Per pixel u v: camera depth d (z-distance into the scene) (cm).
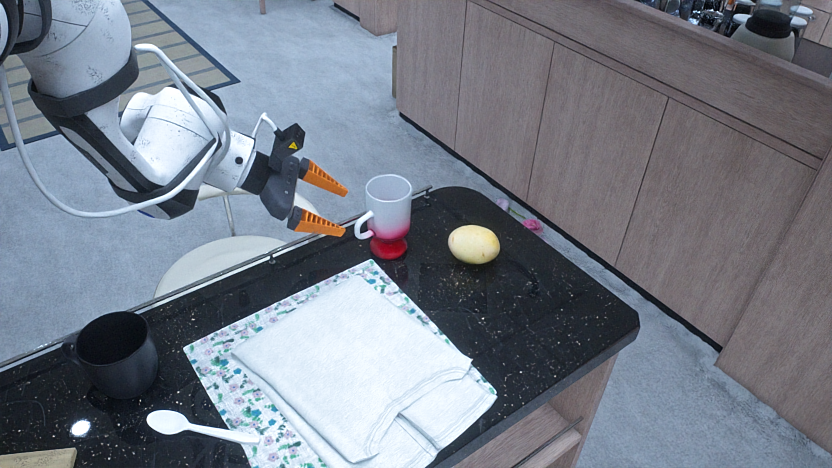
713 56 180.0
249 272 102.2
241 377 86.1
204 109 79.5
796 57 201.1
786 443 192.5
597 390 106.0
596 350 91.8
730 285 203.9
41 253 248.7
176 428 79.4
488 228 112.8
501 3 242.9
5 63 377.3
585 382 108.0
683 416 199.5
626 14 198.8
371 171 299.8
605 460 186.9
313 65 386.1
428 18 284.5
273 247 145.4
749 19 185.1
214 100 81.1
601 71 215.5
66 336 87.4
